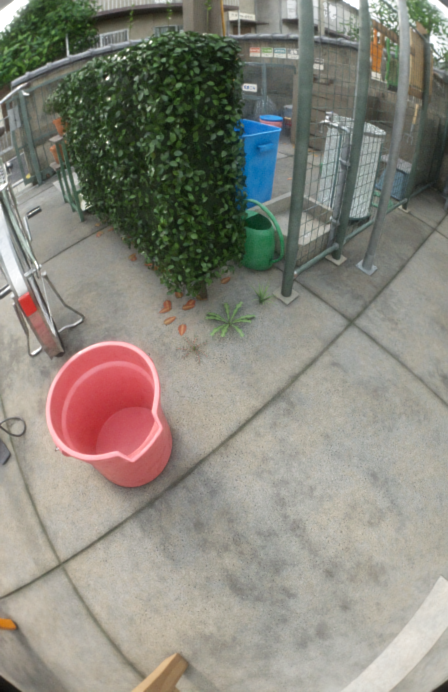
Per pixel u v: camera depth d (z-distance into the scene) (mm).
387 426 939
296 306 1295
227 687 449
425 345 1145
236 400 1032
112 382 898
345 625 554
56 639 487
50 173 2683
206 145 815
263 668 492
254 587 663
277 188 2046
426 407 966
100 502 813
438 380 1033
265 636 564
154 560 713
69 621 547
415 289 1368
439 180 2296
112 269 1504
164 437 832
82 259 1587
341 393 1031
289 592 646
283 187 2059
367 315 1257
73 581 641
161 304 1325
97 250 1630
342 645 510
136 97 702
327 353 1139
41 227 1928
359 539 720
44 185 2590
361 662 449
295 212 1017
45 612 546
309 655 506
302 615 596
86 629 542
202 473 880
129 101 720
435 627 446
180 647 542
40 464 875
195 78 621
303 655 509
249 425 975
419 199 2126
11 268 646
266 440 941
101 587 644
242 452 919
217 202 987
